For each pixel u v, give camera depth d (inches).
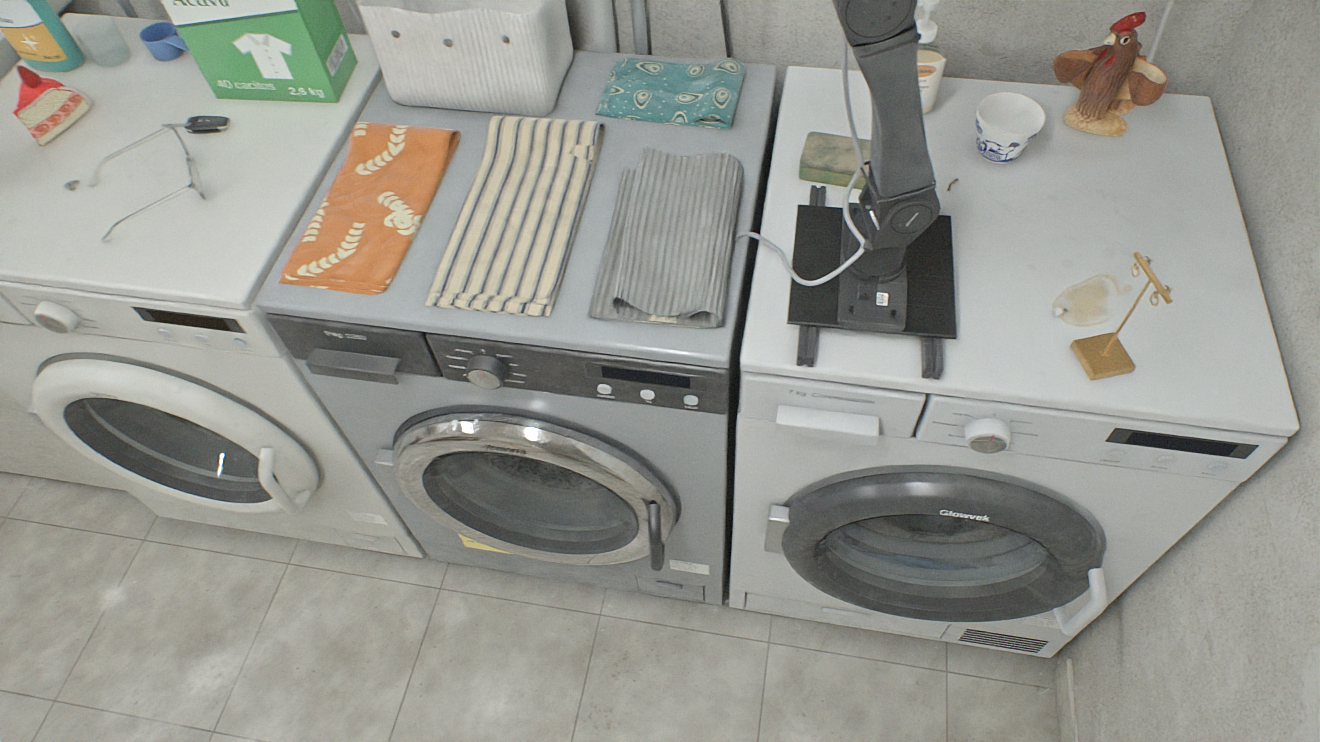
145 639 67.33
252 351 46.30
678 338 40.11
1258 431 36.69
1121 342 38.91
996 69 51.97
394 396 47.93
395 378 44.05
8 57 55.00
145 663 66.26
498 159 47.11
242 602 68.72
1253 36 45.61
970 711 61.72
